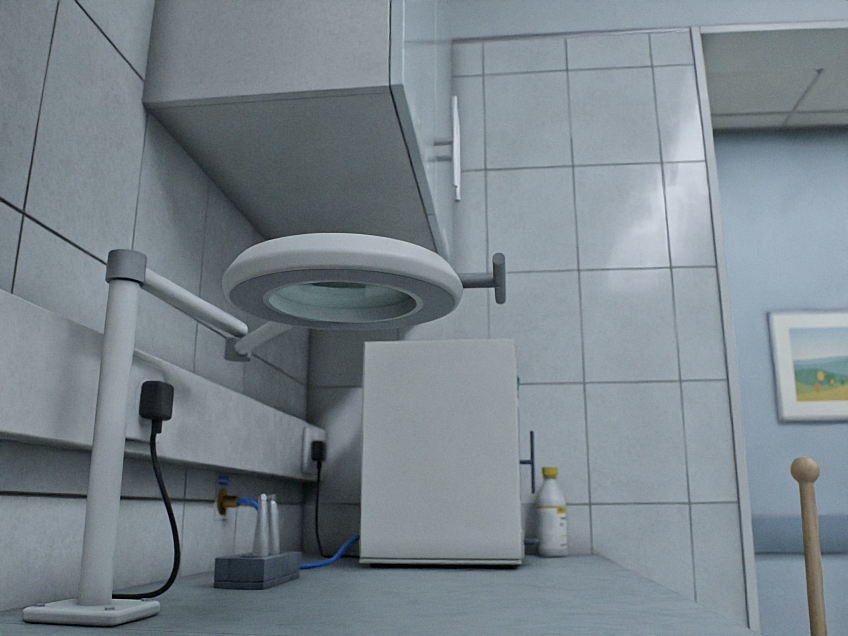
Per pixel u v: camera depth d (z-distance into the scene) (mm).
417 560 1130
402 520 1147
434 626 578
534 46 1768
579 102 1719
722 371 1534
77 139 753
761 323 3176
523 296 1621
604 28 1762
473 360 1196
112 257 649
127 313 643
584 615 634
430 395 1190
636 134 1684
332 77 870
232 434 1046
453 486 1151
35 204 681
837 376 3073
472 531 1131
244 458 1092
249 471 1123
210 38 904
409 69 922
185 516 989
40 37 690
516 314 1613
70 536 722
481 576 1008
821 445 3025
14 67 651
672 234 1617
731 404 1508
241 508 1199
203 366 1065
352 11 890
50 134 706
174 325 973
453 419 1177
